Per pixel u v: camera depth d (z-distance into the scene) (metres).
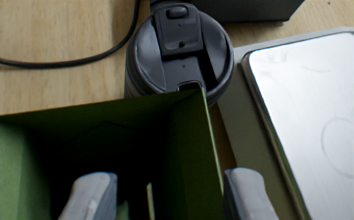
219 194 0.141
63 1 0.430
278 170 0.318
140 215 0.321
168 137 0.194
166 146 0.202
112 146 0.236
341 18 0.550
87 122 0.172
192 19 0.263
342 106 0.353
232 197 0.102
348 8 0.569
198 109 0.163
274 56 0.366
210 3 0.410
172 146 0.183
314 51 0.385
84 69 0.388
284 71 0.358
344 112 0.349
